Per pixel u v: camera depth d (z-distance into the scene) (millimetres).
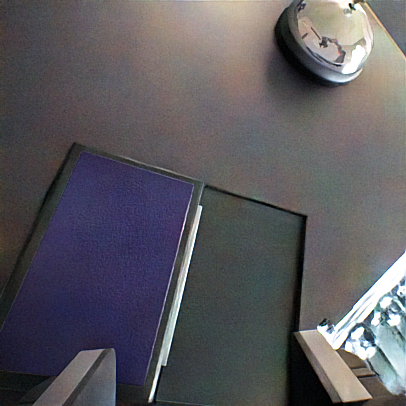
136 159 219
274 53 312
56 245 172
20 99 205
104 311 169
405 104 365
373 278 258
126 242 186
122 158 206
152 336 173
